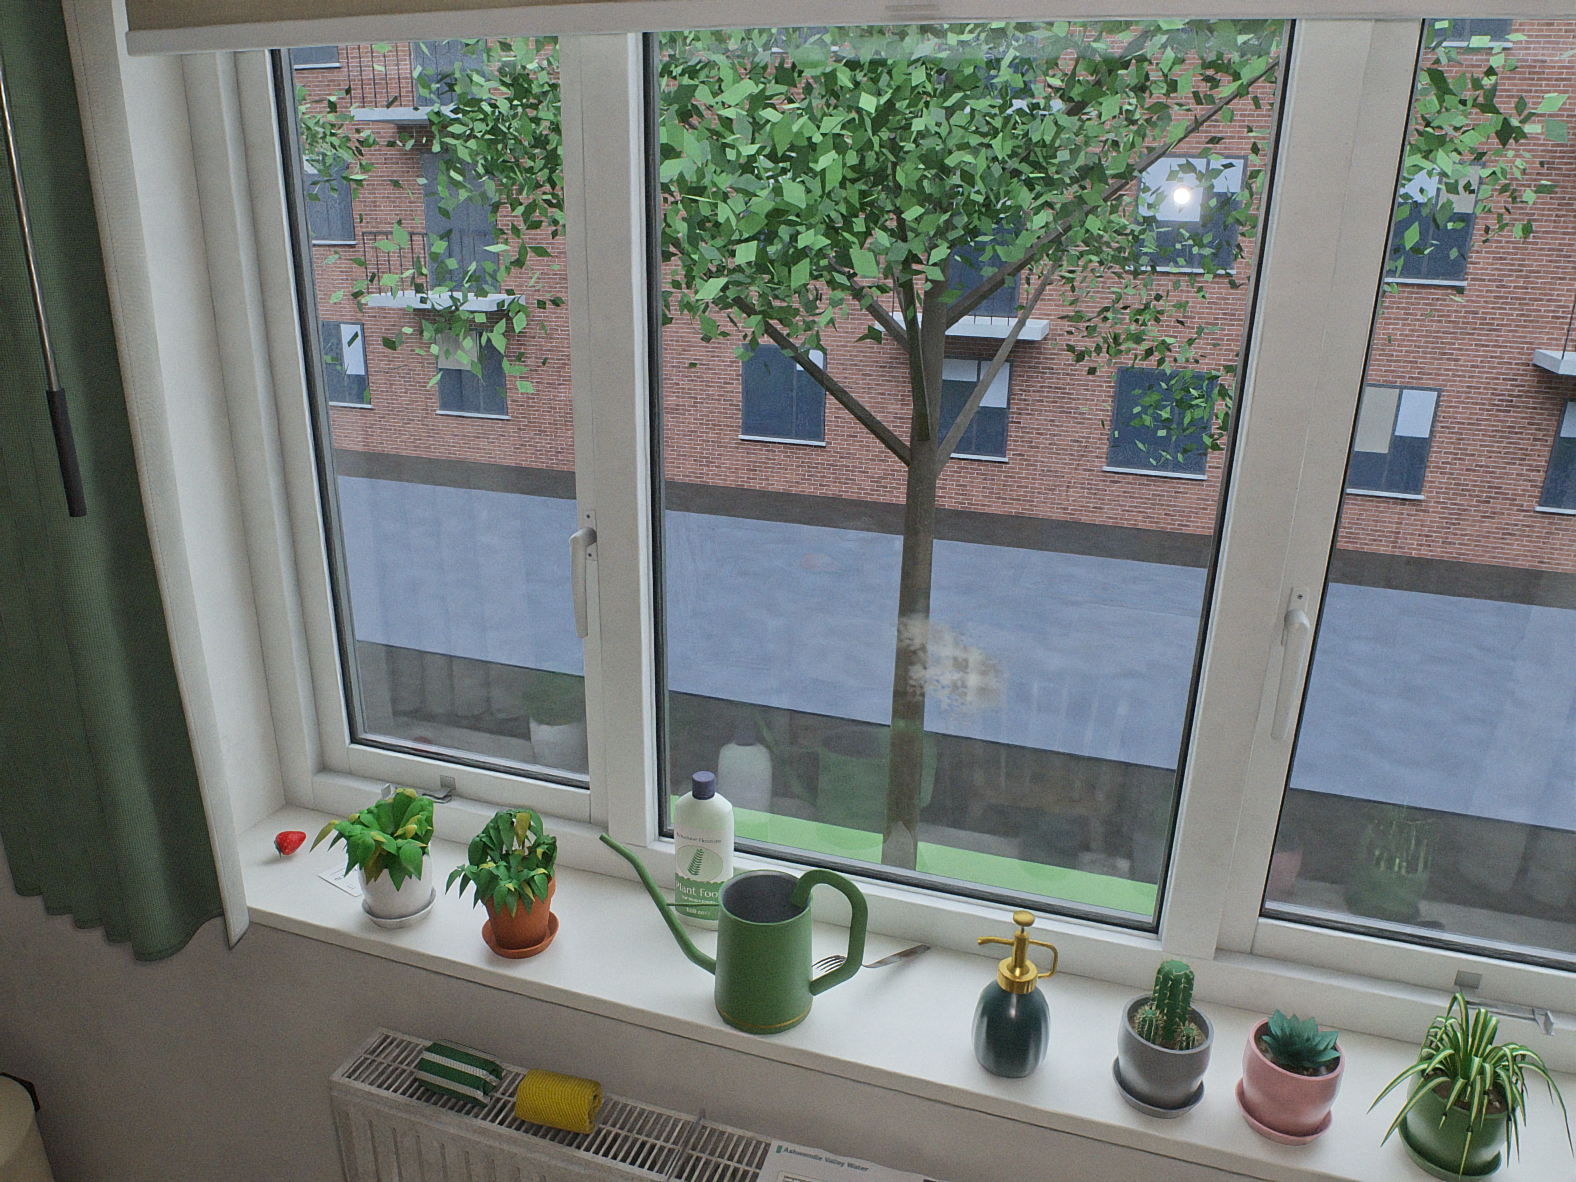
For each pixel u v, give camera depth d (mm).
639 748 1382
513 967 1285
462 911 1384
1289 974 1207
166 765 1237
